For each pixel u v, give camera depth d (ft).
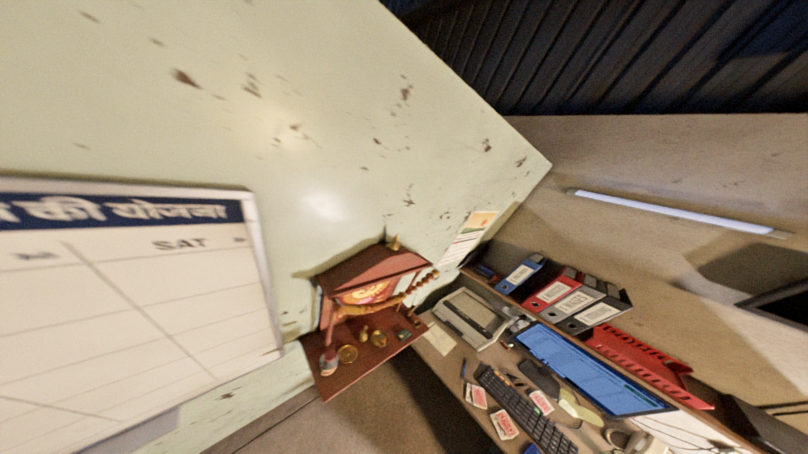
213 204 0.766
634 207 2.537
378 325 2.482
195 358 1.317
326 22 0.631
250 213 0.861
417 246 2.232
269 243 1.076
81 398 1.022
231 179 0.774
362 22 0.680
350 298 2.070
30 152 0.492
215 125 0.646
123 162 0.588
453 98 1.120
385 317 2.633
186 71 0.542
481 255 4.320
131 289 0.805
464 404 2.702
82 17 0.420
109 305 0.799
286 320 1.711
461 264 4.164
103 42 0.451
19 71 0.421
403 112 1.001
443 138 1.293
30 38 0.406
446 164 1.502
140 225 0.683
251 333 1.487
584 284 2.675
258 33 0.569
